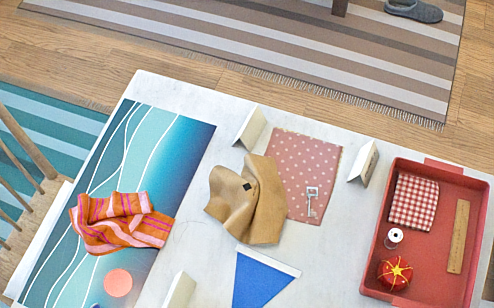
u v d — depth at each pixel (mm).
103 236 1120
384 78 2225
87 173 1213
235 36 2346
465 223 1127
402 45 2309
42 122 2162
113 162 1225
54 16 2448
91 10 2453
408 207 1140
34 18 2455
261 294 1073
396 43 2315
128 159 1228
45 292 1080
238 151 1233
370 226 1139
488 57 2283
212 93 1309
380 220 1141
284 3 2436
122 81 2253
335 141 1239
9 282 1310
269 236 1107
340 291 1074
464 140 2083
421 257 1099
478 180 1130
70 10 2460
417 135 2098
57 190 1512
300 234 1135
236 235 1113
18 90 2245
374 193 1175
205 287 1085
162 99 1305
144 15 2423
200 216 1160
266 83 2229
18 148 2106
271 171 1172
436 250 1105
